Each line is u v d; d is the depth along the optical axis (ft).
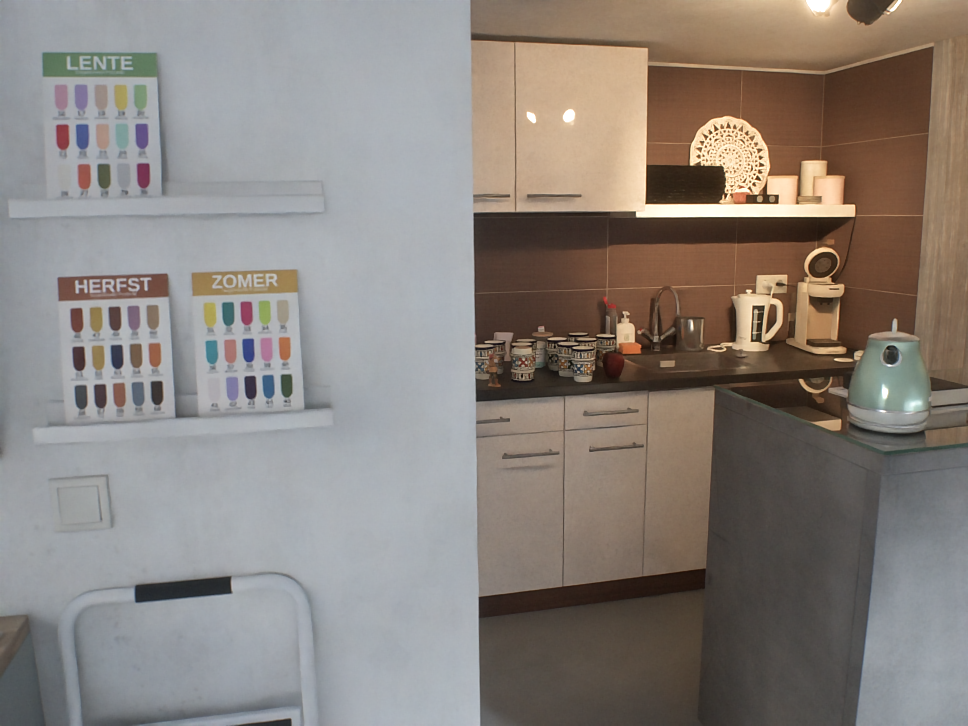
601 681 7.948
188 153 3.545
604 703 7.577
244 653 4.013
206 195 3.558
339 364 3.869
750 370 9.425
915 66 9.326
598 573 9.306
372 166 3.741
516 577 9.070
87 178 3.380
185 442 3.764
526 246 10.448
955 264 8.942
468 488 4.134
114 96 3.399
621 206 9.445
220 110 3.544
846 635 5.156
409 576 4.145
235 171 3.605
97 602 3.729
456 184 3.846
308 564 4.008
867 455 4.893
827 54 9.817
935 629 5.100
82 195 3.377
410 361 3.947
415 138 3.764
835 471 5.208
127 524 3.767
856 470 5.001
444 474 4.091
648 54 9.892
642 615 9.279
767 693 6.115
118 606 3.824
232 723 3.906
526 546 9.030
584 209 9.347
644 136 9.359
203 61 3.492
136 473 3.736
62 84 3.350
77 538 3.724
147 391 3.595
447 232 3.877
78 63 3.363
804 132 11.083
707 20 8.149
